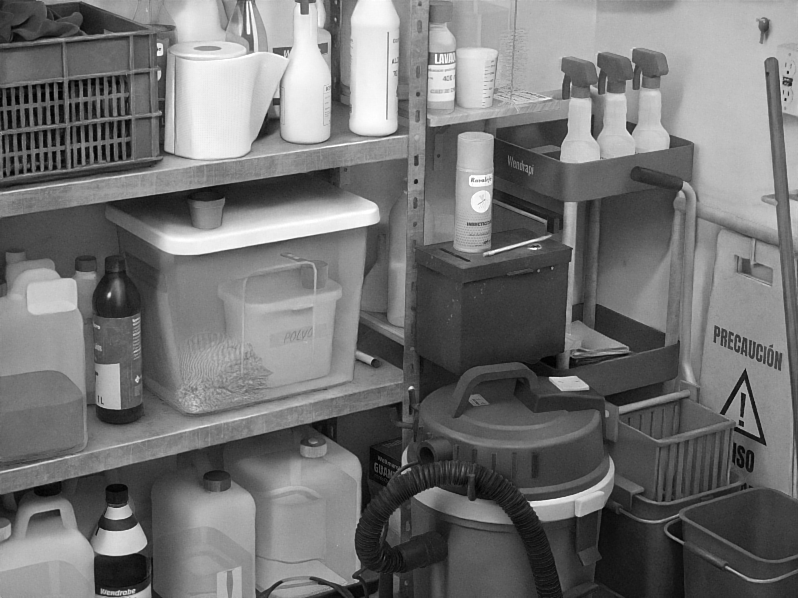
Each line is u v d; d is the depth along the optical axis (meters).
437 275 3.260
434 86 3.257
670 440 3.415
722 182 3.594
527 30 3.736
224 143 3.049
